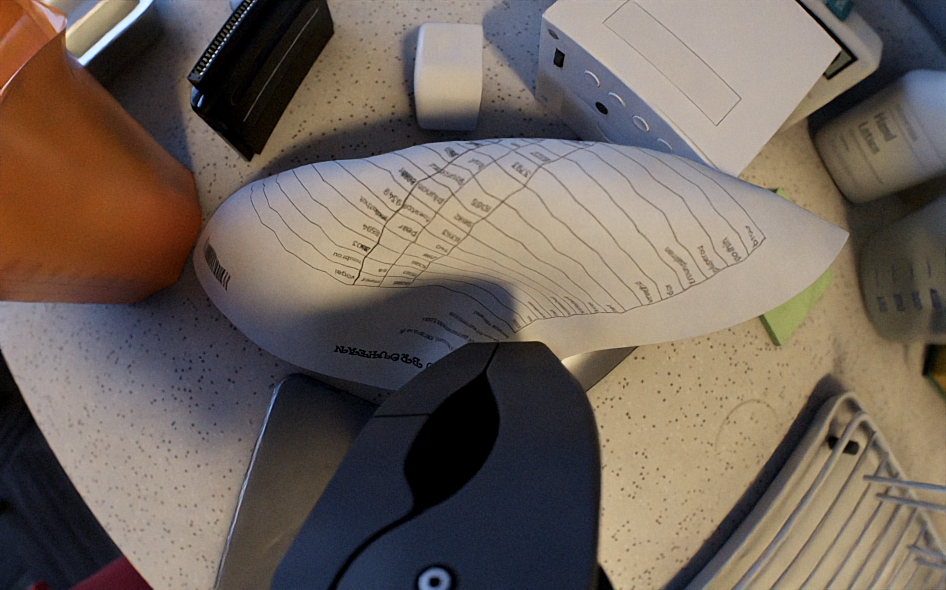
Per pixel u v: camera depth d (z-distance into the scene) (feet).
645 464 0.655
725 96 0.432
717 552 0.624
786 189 0.753
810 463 0.652
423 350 0.607
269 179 0.547
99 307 0.645
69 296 0.457
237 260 0.539
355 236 0.440
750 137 0.429
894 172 0.600
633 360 0.681
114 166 0.415
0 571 2.837
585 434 0.289
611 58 0.451
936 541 0.551
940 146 0.478
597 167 0.365
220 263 0.564
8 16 0.291
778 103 0.420
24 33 0.325
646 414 0.668
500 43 0.763
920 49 0.521
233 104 0.566
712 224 0.342
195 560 0.585
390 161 0.418
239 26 0.502
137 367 0.634
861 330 0.716
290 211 0.468
